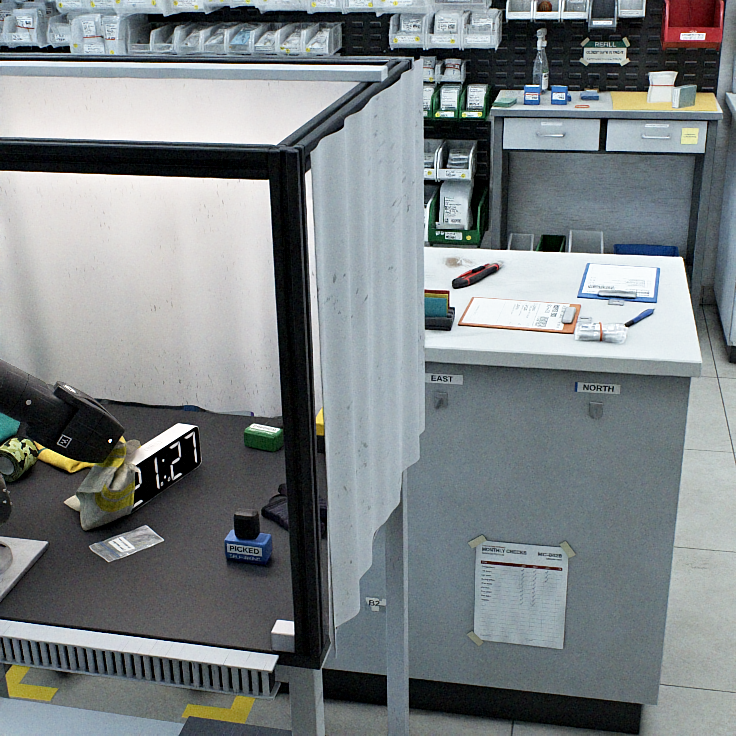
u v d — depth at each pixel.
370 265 1.413
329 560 1.321
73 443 1.589
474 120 4.822
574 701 2.484
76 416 1.576
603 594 2.326
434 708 2.568
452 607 2.412
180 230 1.869
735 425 3.860
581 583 2.326
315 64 1.658
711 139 4.246
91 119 1.820
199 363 1.954
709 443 3.742
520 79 4.713
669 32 4.268
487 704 2.534
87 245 1.922
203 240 1.858
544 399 2.179
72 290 1.959
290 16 4.796
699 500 3.405
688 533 3.237
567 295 2.404
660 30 4.529
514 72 4.711
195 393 1.987
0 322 2.002
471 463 2.265
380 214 1.447
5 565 1.509
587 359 2.108
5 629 1.413
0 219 1.932
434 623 2.438
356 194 1.309
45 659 1.403
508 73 4.712
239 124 1.763
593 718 2.492
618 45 4.573
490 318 2.277
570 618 2.365
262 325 1.890
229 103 1.756
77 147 1.152
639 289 2.416
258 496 1.698
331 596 1.334
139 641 1.385
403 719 2.090
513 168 4.871
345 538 1.364
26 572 1.524
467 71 4.742
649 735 2.484
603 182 4.819
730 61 4.529
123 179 1.839
